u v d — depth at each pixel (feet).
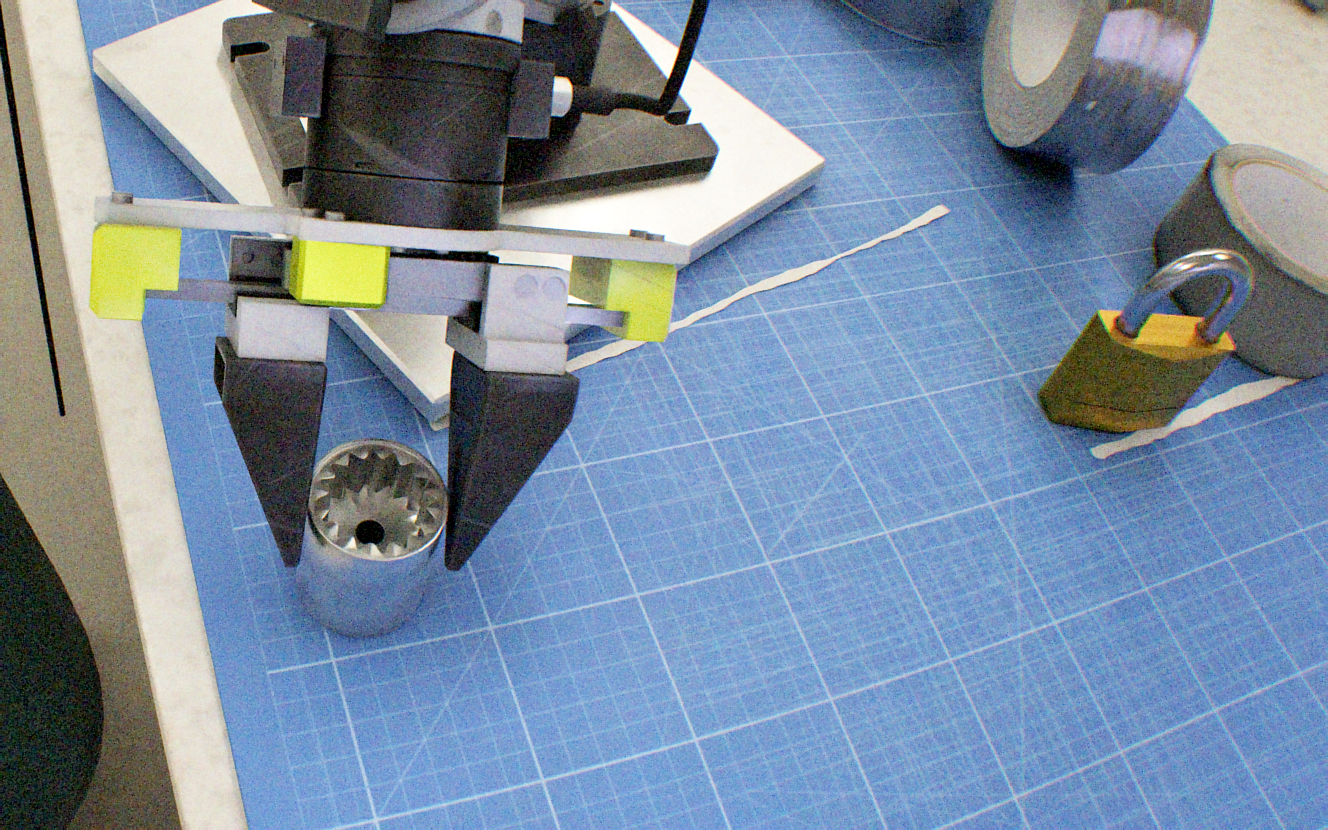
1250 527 1.195
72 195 1.542
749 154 1.524
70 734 2.178
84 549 4.014
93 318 1.412
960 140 1.631
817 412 1.313
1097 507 1.221
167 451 1.295
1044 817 0.997
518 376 0.988
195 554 1.205
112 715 3.646
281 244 1.060
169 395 1.329
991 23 1.688
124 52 1.642
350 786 1.054
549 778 1.054
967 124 1.657
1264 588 1.141
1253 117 1.737
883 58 1.753
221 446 1.287
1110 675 1.087
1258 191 1.433
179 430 1.300
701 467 1.267
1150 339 1.179
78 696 2.226
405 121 0.934
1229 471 1.248
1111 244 1.500
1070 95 1.378
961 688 1.090
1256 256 1.279
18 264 4.826
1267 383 1.334
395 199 0.948
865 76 1.719
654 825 1.022
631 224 1.436
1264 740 1.025
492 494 1.038
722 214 1.450
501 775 1.057
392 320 1.337
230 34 1.619
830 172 1.574
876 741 1.061
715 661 1.123
